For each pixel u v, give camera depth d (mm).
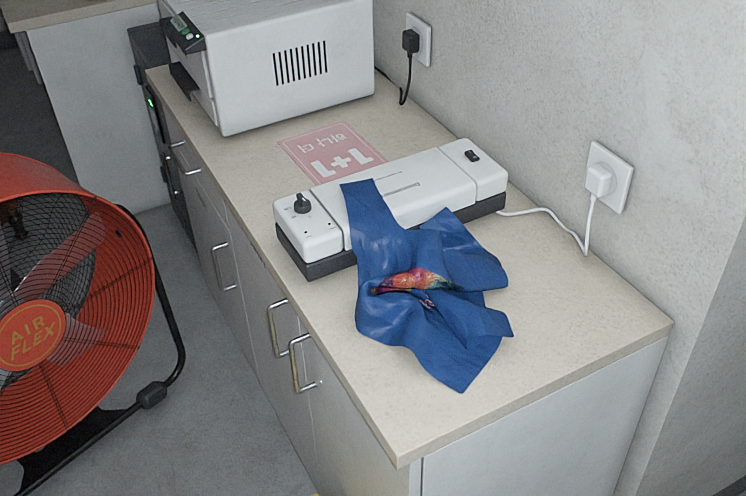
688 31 889
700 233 979
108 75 2210
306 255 1114
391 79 1651
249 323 1713
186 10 1485
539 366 1021
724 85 868
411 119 1525
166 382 1923
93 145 2316
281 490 1717
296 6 1486
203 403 1914
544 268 1171
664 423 1187
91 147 2317
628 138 1041
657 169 1010
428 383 1003
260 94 1457
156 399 1883
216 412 1891
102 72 2196
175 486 1733
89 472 1767
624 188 1067
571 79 1108
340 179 1220
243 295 1659
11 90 3228
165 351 2053
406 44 1460
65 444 1781
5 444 1672
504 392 988
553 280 1150
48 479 1756
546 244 1215
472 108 1386
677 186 988
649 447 1240
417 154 1270
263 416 1878
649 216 1055
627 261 1131
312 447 1520
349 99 1568
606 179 1071
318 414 1356
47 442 1698
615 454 1274
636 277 1125
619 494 1374
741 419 1370
